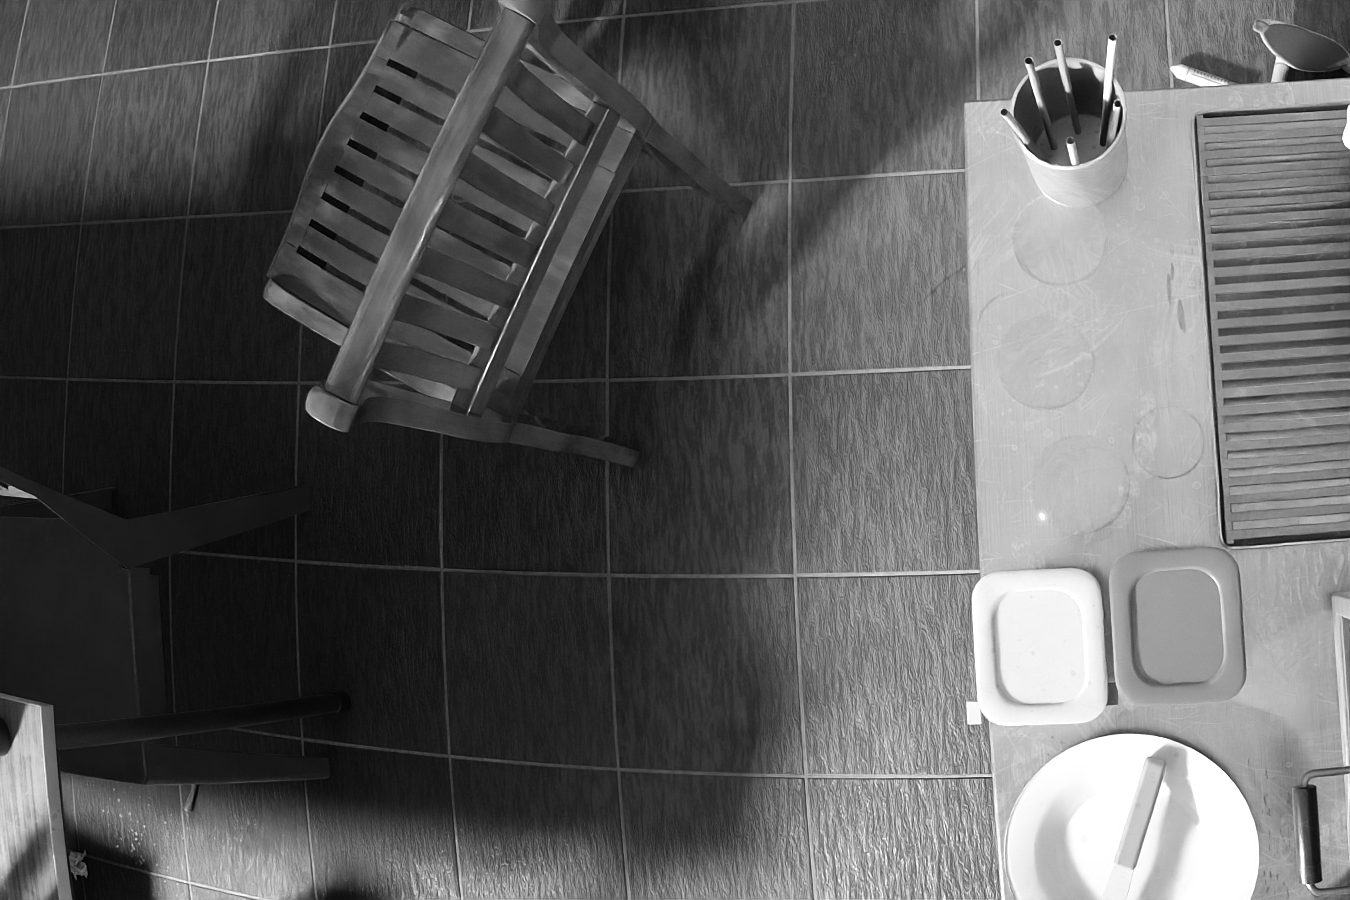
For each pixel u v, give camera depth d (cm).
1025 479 107.1
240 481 189.6
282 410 193.3
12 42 212.3
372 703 180.3
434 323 130.1
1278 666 102.9
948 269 201.2
